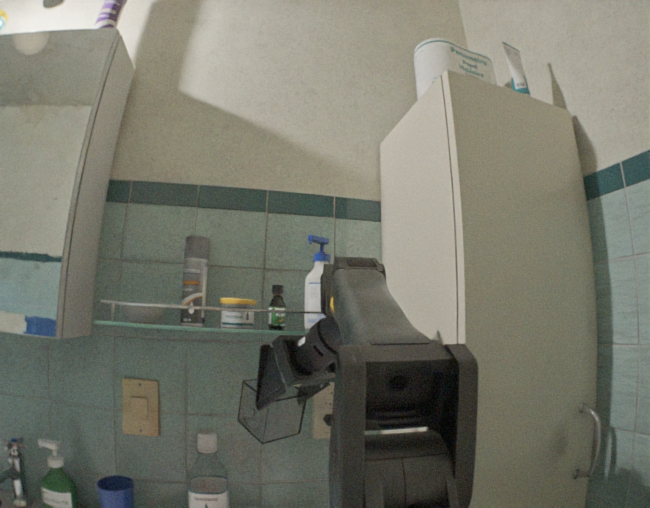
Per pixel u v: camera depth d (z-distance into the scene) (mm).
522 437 483
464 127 546
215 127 780
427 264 605
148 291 679
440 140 578
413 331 247
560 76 671
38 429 564
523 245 537
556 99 689
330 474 223
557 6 651
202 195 739
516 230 538
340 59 896
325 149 839
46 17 705
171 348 672
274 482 676
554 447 496
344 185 835
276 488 672
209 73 797
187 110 769
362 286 346
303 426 711
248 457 671
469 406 198
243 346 710
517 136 576
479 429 466
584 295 560
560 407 510
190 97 776
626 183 517
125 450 609
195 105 776
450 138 549
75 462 574
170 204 718
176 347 675
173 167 741
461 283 503
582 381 531
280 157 807
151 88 755
